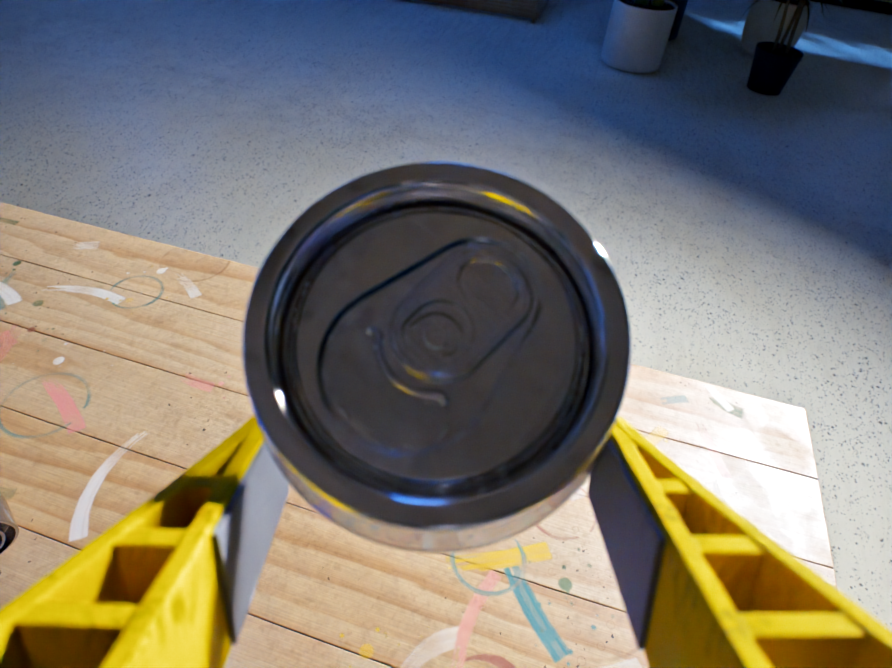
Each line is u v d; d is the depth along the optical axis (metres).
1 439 0.514
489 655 0.415
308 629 0.420
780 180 2.640
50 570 0.436
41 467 0.497
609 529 0.102
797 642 0.063
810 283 2.086
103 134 2.526
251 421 0.110
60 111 2.659
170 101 2.800
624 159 2.674
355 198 0.100
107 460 0.507
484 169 0.101
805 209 2.467
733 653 0.061
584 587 0.455
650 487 0.089
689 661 0.071
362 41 3.570
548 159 2.621
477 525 0.084
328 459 0.088
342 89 3.026
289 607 0.430
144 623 0.064
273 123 2.698
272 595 0.435
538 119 2.921
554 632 0.429
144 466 0.505
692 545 0.077
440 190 0.102
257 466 0.098
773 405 0.605
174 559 0.074
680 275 2.065
